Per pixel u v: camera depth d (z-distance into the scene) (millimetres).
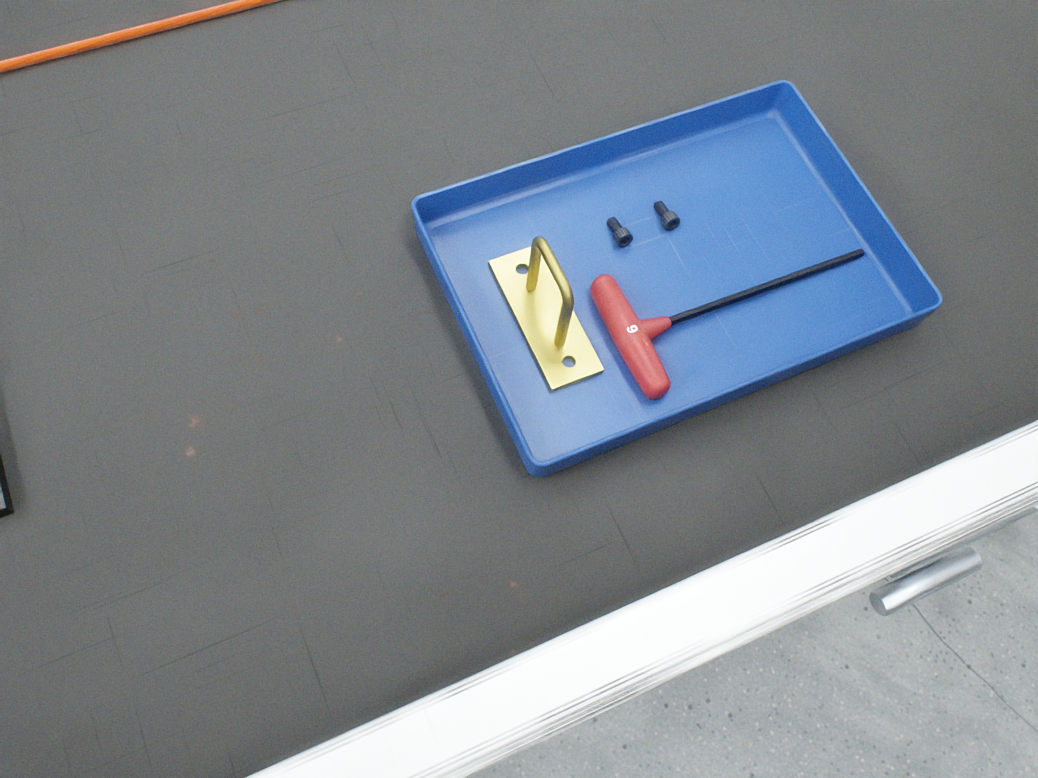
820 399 629
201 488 573
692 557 576
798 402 627
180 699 521
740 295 643
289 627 542
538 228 667
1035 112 752
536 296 636
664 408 613
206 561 555
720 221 680
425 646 543
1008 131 741
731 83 742
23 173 661
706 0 779
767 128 720
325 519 570
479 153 696
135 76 704
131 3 735
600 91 730
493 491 585
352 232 659
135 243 643
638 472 597
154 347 611
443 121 706
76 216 649
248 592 549
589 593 562
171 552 556
